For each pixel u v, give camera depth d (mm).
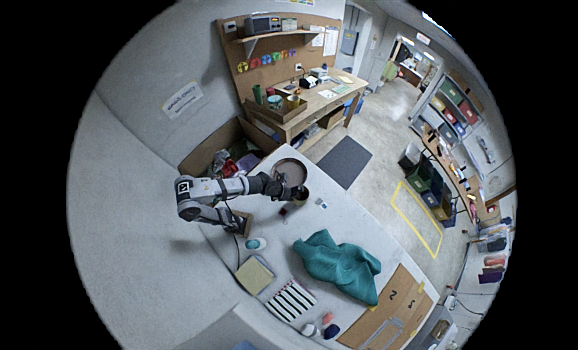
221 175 1110
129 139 335
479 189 621
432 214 1535
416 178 1525
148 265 194
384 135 2023
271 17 309
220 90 742
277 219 673
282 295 531
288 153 795
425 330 320
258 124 1363
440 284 1096
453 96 682
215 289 383
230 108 947
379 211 1583
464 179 788
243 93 875
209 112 821
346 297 540
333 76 1154
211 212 402
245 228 645
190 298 249
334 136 1964
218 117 925
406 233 1470
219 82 679
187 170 977
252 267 550
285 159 756
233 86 794
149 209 338
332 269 518
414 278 527
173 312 159
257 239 545
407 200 1624
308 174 750
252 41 442
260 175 420
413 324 396
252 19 273
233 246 630
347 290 508
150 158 537
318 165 1786
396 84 3140
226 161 1040
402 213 1563
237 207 694
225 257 610
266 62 747
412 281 522
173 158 818
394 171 1778
